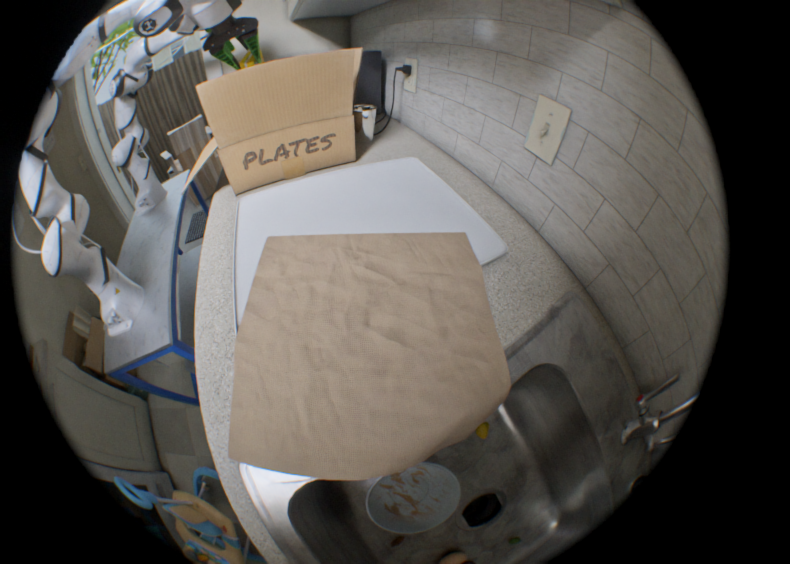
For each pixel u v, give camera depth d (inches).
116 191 29.26
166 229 24.23
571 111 8.17
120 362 10.90
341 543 4.08
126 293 13.96
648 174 4.51
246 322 9.77
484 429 11.20
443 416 7.19
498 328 9.90
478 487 8.22
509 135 14.06
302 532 3.39
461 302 10.83
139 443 14.31
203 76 68.49
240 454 5.61
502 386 7.76
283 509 4.09
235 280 11.45
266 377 8.32
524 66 9.63
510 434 10.71
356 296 10.94
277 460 5.75
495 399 7.48
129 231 24.49
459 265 12.03
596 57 4.27
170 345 14.27
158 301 16.69
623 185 6.55
